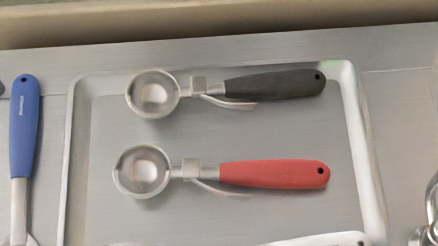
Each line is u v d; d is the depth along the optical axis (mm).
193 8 677
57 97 634
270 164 570
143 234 564
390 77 650
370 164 588
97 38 710
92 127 616
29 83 622
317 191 586
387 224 557
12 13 662
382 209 564
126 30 702
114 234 564
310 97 635
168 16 686
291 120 622
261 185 569
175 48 665
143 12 675
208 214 574
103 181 589
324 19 717
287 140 612
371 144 596
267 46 668
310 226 569
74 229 561
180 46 666
